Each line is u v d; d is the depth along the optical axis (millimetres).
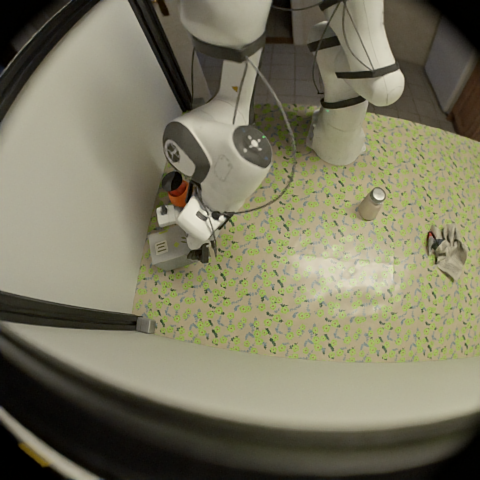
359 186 710
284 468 62
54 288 418
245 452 69
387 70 358
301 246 690
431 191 670
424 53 1627
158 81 685
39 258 378
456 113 1400
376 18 286
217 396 244
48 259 401
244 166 365
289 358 605
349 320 618
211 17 219
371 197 598
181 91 778
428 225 645
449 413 159
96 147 497
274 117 818
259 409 218
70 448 70
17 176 309
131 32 491
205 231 460
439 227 637
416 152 711
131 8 450
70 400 77
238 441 77
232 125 377
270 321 649
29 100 291
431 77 1606
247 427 91
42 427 74
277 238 705
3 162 274
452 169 675
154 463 67
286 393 284
